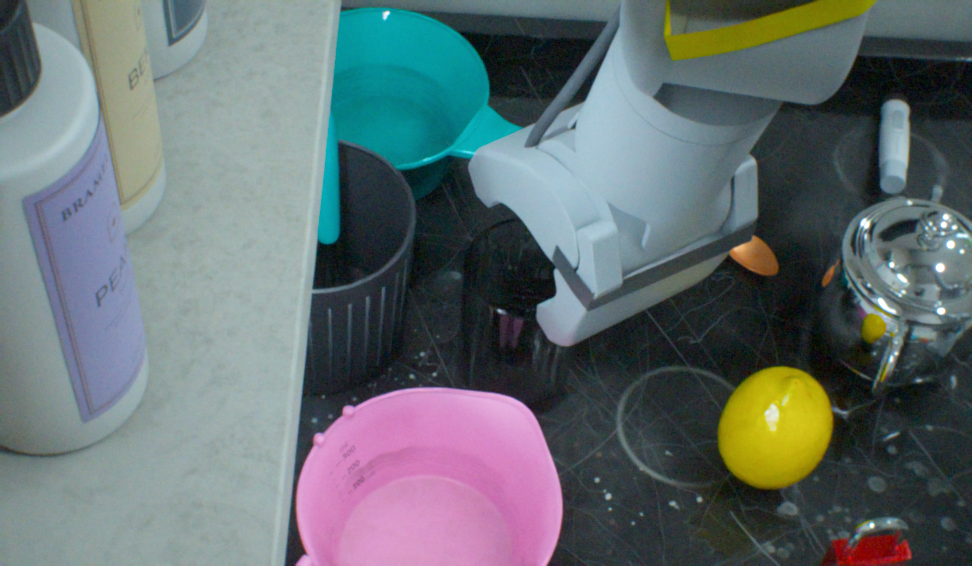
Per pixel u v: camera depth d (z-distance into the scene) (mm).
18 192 298
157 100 440
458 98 983
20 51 288
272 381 388
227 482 371
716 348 920
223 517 366
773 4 501
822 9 493
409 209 837
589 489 860
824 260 964
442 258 946
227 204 420
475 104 957
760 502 862
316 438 792
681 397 899
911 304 849
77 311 333
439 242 953
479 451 834
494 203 716
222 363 391
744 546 846
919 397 909
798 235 974
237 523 365
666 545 843
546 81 1038
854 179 1004
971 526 862
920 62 1034
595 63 625
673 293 720
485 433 826
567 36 1022
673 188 599
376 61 1000
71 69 309
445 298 929
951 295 851
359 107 1007
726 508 858
